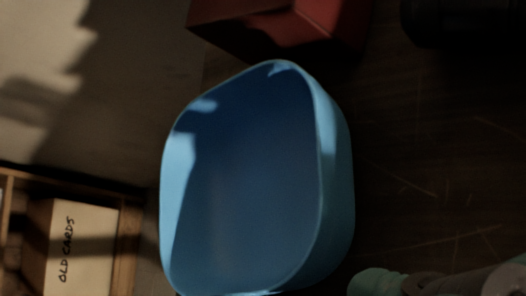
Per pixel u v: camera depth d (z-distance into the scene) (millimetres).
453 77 178
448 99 180
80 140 1091
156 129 955
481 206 169
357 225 207
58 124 968
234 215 251
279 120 227
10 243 1611
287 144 230
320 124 169
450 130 179
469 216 173
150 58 620
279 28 197
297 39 205
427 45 168
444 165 180
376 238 200
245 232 247
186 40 560
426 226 185
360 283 123
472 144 173
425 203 185
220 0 204
